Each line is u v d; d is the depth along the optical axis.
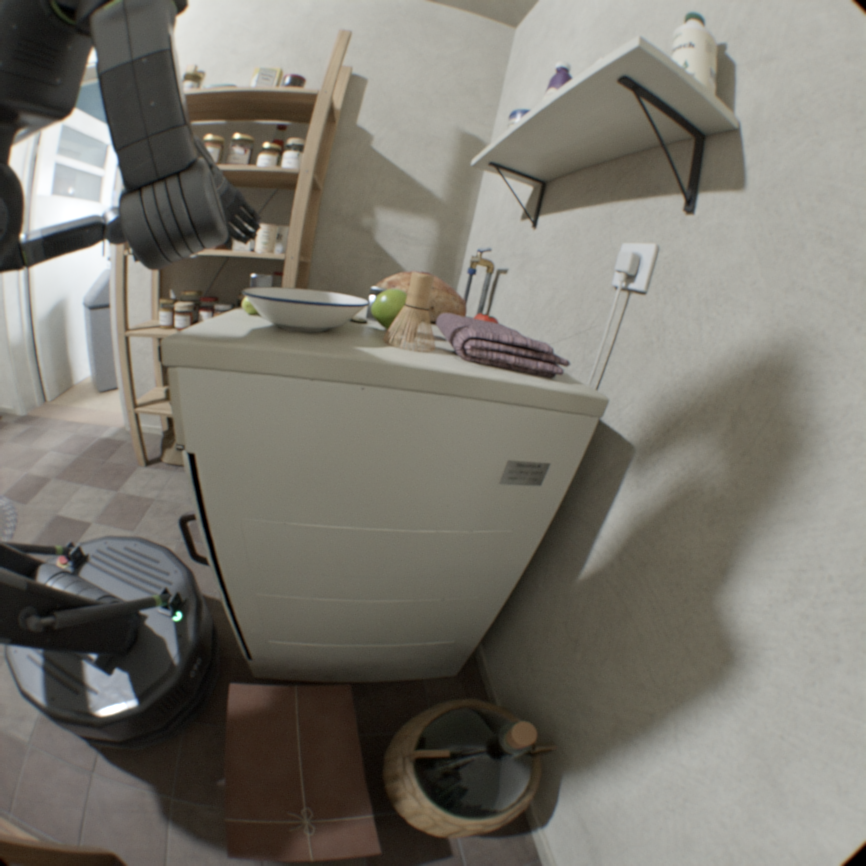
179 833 0.241
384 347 0.396
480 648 0.834
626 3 0.290
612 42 0.383
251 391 0.331
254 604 0.493
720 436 0.318
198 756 0.418
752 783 0.126
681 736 0.246
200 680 0.499
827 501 0.178
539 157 0.586
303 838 0.256
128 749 0.353
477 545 0.500
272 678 0.646
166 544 0.929
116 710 0.306
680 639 0.311
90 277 1.637
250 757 0.363
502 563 0.538
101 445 1.254
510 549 0.523
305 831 0.269
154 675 0.399
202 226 0.230
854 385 0.157
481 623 0.631
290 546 0.439
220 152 0.800
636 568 0.418
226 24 0.634
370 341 0.414
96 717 0.274
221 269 1.213
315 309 0.353
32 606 0.217
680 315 0.381
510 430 0.411
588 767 0.361
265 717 0.442
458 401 0.380
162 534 0.959
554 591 0.597
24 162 0.657
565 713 0.466
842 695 0.095
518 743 0.297
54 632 0.244
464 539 0.488
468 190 1.243
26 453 0.986
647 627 0.369
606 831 0.253
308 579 0.479
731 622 0.252
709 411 0.336
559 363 0.429
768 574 0.226
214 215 0.228
